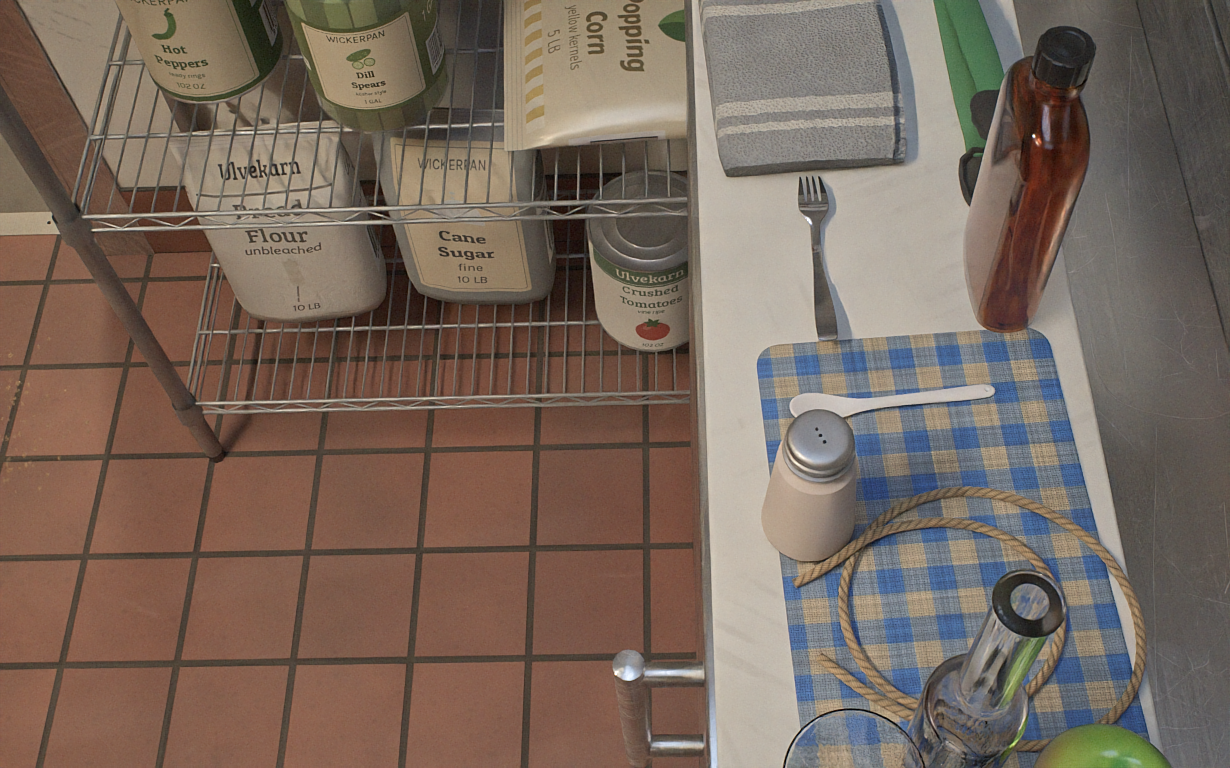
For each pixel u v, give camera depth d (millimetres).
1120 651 802
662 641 1766
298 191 1652
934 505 856
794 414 879
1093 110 1030
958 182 985
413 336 2025
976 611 819
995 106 930
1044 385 895
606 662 1756
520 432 1934
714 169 1002
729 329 931
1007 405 889
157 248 2115
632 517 1858
